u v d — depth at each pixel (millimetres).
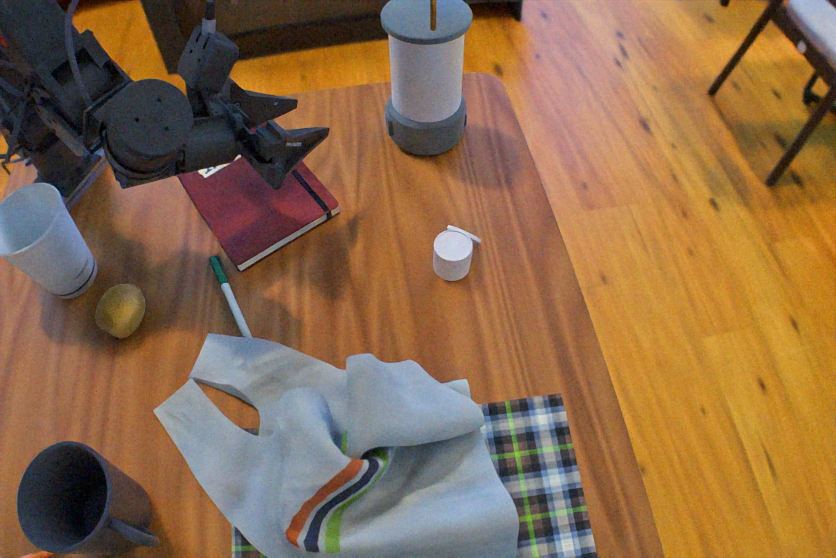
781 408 1252
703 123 1783
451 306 552
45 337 526
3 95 465
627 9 2150
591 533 437
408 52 539
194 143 457
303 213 593
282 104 564
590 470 467
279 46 1914
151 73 1910
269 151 467
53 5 368
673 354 1333
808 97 1845
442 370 517
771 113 1833
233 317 543
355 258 581
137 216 610
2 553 407
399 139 648
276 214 592
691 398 1271
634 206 1579
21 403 486
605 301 1412
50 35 371
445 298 557
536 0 2157
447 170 646
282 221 587
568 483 460
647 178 1639
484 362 521
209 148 469
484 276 571
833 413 1240
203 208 597
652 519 443
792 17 1452
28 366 507
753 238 1527
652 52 1989
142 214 612
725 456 1193
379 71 1886
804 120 1824
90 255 555
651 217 1559
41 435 470
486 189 632
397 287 563
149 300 552
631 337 1358
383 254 584
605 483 461
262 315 545
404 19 519
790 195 1622
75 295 550
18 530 420
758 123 1799
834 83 1324
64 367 509
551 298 558
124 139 367
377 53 1943
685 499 1144
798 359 1322
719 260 1484
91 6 2213
